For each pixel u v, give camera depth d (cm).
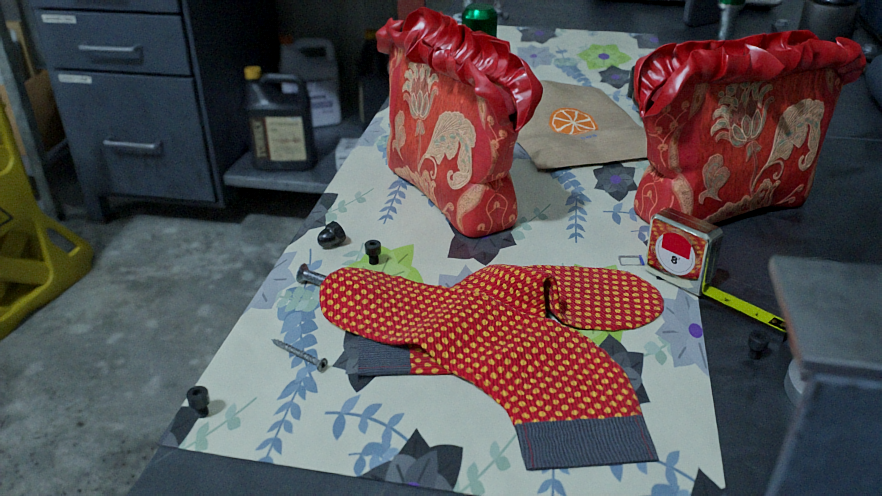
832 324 24.9
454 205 62.4
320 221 65.4
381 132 80.8
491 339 50.9
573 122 81.0
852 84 92.5
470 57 62.0
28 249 203.2
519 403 46.3
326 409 46.5
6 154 184.3
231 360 50.3
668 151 59.4
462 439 44.4
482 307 53.1
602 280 57.1
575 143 75.5
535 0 125.0
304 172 226.2
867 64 96.3
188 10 196.2
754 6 120.4
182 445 44.1
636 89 58.0
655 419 45.6
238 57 227.7
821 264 27.8
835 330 24.6
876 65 86.0
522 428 44.6
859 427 24.3
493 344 50.5
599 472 42.2
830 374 23.7
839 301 25.9
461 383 48.3
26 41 231.7
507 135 56.4
